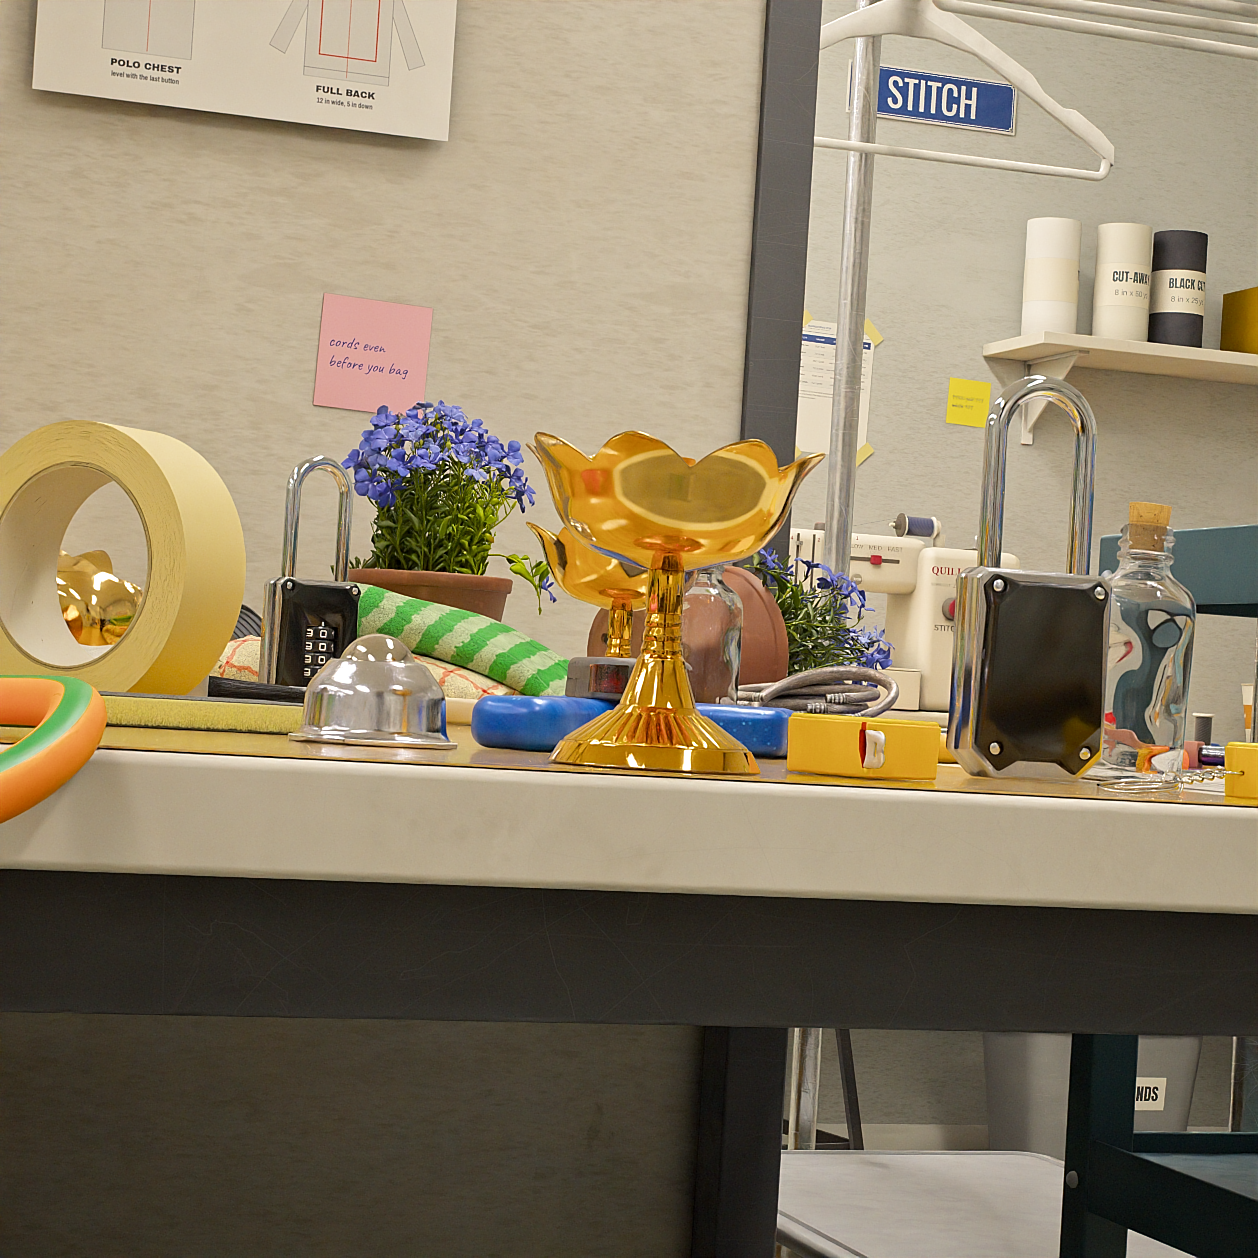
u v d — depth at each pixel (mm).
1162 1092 4123
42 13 1769
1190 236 4513
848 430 2466
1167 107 4673
